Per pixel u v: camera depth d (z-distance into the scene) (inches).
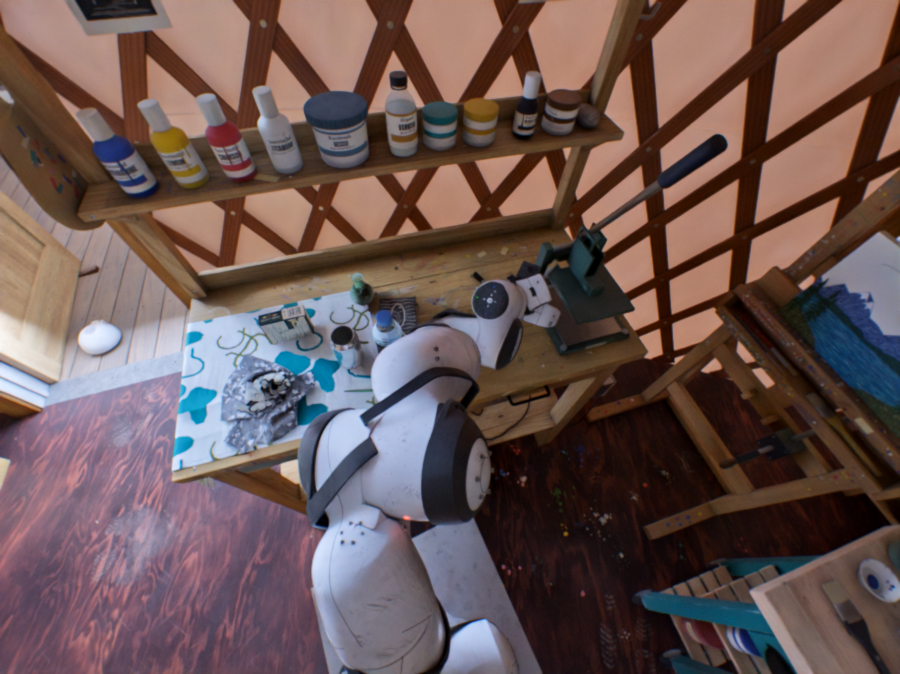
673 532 59.73
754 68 34.11
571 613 53.47
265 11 32.13
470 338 20.45
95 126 22.65
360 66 37.56
